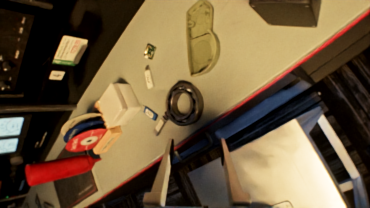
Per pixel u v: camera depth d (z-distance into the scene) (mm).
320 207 340
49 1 320
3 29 306
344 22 234
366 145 858
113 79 563
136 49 496
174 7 415
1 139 642
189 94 372
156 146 458
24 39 346
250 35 316
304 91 1039
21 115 599
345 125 919
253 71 314
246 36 320
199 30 372
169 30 425
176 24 412
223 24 345
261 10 237
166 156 247
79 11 414
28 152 843
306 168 358
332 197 328
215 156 1392
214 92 359
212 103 363
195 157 1159
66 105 686
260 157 413
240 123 1167
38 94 572
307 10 204
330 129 853
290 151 376
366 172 854
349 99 906
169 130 431
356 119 887
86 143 527
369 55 842
